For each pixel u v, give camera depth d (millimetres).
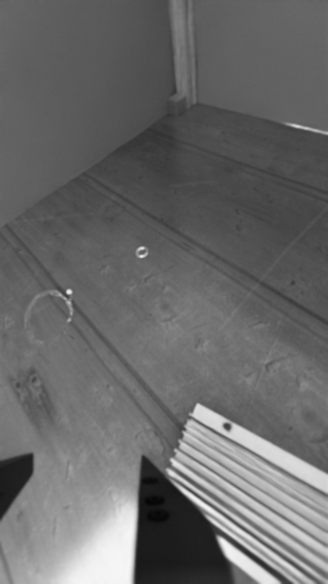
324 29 320
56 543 194
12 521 207
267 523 156
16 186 407
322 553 162
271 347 240
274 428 206
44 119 382
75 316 301
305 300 258
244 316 261
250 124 446
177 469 197
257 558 155
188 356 250
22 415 251
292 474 165
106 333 281
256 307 264
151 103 487
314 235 297
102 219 387
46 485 216
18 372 277
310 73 358
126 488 204
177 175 409
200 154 427
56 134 404
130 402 238
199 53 455
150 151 462
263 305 263
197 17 418
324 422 202
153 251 332
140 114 484
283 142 401
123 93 440
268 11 348
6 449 237
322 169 352
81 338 284
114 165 461
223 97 476
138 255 329
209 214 349
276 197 341
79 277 333
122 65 414
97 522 196
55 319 305
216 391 229
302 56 353
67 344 283
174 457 195
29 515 207
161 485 84
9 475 105
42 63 344
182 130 480
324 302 253
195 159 423
